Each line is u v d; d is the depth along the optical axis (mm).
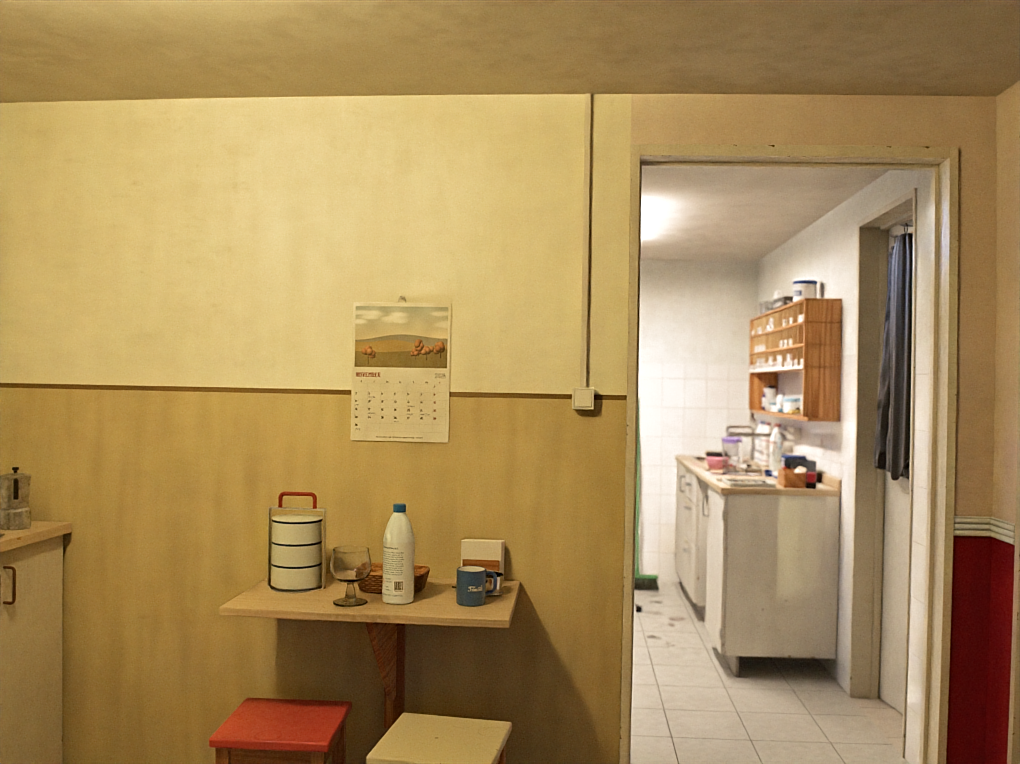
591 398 2633
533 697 2672
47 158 2804
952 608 2580
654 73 2481
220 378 2754
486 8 2069
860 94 2607
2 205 2815
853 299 3951
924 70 2392
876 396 3849
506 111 2692
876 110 2608
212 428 2755
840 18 2072
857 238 3879
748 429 6107
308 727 2266
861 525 3850
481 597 2362
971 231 2585
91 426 2785
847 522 3975
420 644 2700
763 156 2630
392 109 2719
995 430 2567
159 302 2771
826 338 4126
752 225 4768
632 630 2721
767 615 4104
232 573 2746
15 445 2805
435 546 2699
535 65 2439
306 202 2737
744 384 6112
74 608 2785
